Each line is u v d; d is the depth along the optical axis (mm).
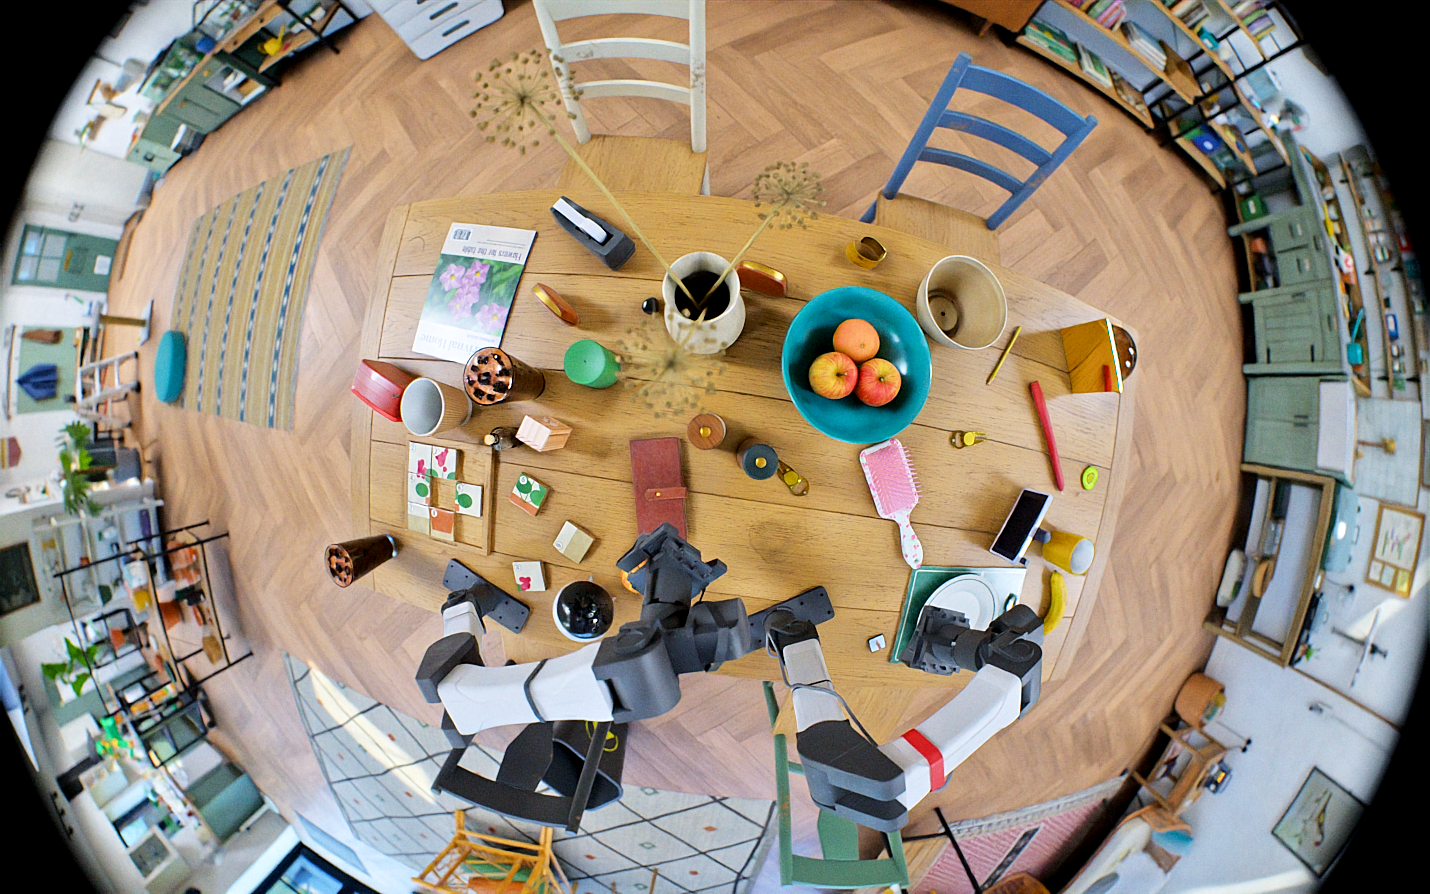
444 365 715
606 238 643
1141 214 1233
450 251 681
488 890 1394
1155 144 1136
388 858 1958
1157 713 1576
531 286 693
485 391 564
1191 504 1407
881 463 679
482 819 1762
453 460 717
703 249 677
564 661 372
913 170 1307
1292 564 943
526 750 844
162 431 1591
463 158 1351
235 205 1361
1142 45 615
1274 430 1051
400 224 681
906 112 1269
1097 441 686
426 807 1786
